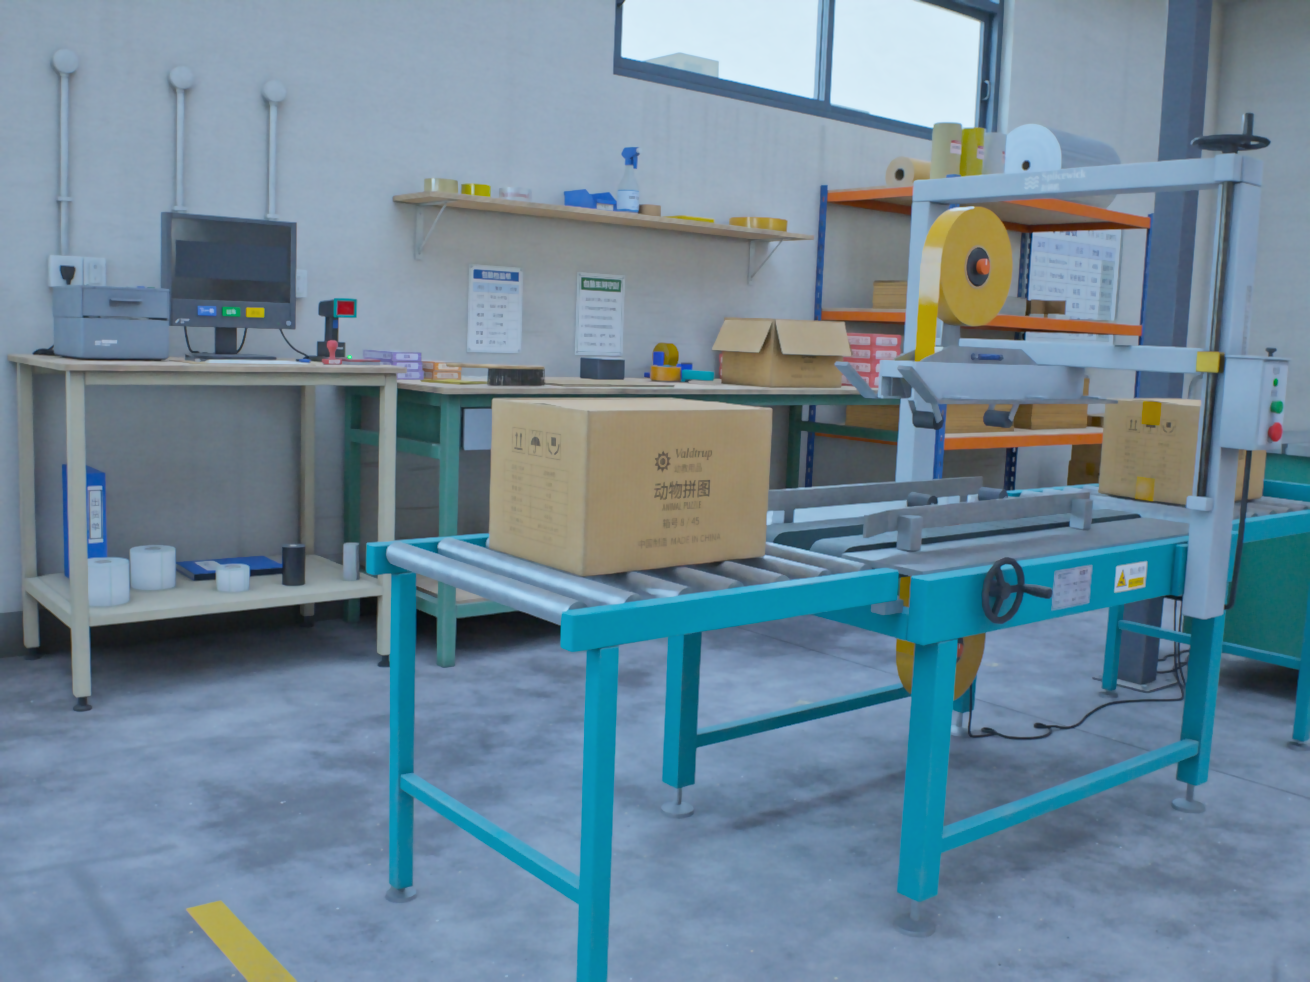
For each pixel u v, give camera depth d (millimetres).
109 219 3439
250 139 3665
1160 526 2582
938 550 2166
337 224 3873
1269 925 2085
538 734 2971
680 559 1862
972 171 4890
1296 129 6884
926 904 2137
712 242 4861
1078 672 3736
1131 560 2301
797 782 2716
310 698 3173
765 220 4718
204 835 2294
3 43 3207
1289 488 3123
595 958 1636
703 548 1890
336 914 2011
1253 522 2709
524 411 1845
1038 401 2464
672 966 1893
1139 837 2464
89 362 2919
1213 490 2355
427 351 4130
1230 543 2553
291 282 3563
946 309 2369
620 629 1595
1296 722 3059
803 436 5317
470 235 4179
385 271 3998
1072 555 2199
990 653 3933
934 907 2127
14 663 3351
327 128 3812
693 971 1880
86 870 2118
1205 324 7375
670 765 2494
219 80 3584
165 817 2367
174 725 2909
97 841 2239
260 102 3669
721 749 2917
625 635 1601
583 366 4363
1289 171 6930
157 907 1999
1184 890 2219
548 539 1811
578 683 3419
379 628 3492
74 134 3351
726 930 2018
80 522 2924
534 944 1944
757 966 1903
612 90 4472
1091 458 6090
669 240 4724
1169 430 2902
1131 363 2481
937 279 2332
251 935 1924
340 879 2141
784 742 2985
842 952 1957
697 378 4302
